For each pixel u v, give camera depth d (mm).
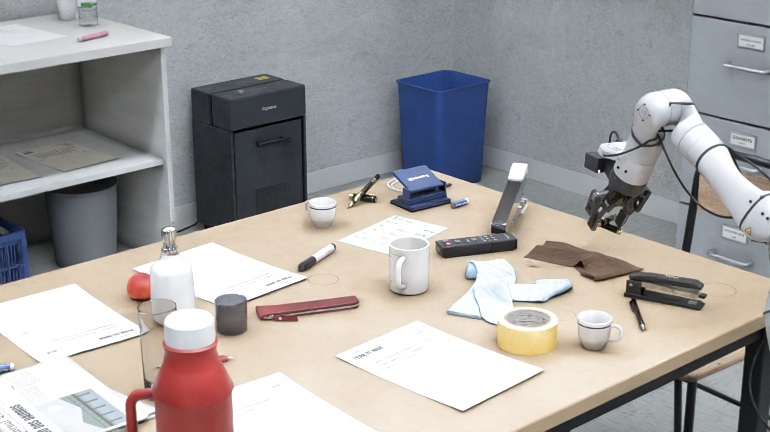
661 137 2661
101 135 4722
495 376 2299
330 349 2410
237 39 5223
